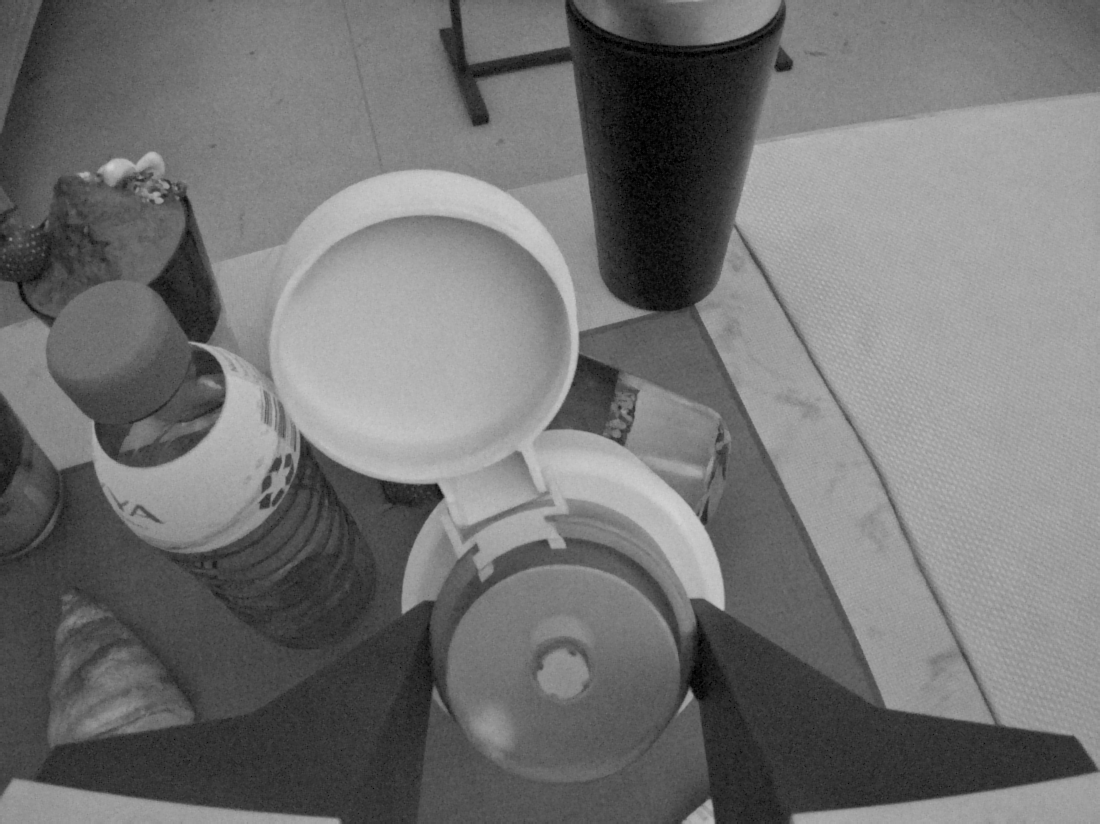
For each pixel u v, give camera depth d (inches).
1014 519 14.46
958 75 76.00
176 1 85.07
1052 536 14.24
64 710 11.19
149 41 80.60
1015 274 17.70
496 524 4.66
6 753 12.17
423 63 75.80
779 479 15.10
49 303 11.73
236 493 8.23
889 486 14.98
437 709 12.92
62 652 12.20
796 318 17.07
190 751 3.11
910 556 14.30
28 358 16.81
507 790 12.23
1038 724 12.43
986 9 83.81
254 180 67.35
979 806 2.63
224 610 13.75
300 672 13.16
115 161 12.04
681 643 4.63
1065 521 14.39
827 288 17.46
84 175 11.91
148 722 11.60
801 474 15.22
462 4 81.58
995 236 18.33
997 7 84.28
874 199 18.90
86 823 2.55
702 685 4.53
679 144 12.67
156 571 14.13
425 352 4.83
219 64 77.18
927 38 79.49
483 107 70.09
